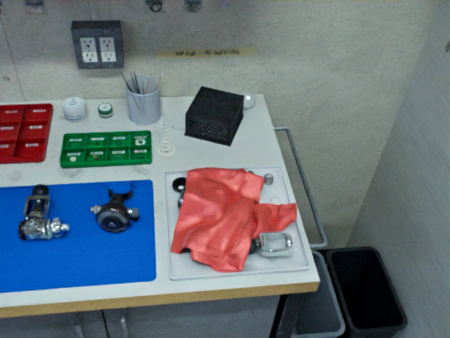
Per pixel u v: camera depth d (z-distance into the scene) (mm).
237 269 994
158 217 1090
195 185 1133
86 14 1197
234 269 996
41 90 1335
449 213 1308
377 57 1397
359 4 1270
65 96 1359
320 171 1713
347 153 1665
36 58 1265
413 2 1286
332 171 1721
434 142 1362
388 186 1650
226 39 1295
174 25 1247
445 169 1316
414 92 1453
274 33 1300
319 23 1295
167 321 1109
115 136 1261
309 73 1407
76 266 986
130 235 1047
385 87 1479
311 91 1455
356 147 1649
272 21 1274
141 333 1134
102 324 1082
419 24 1336
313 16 1278
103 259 1001
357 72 1426
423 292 1461
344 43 1349
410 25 1335
